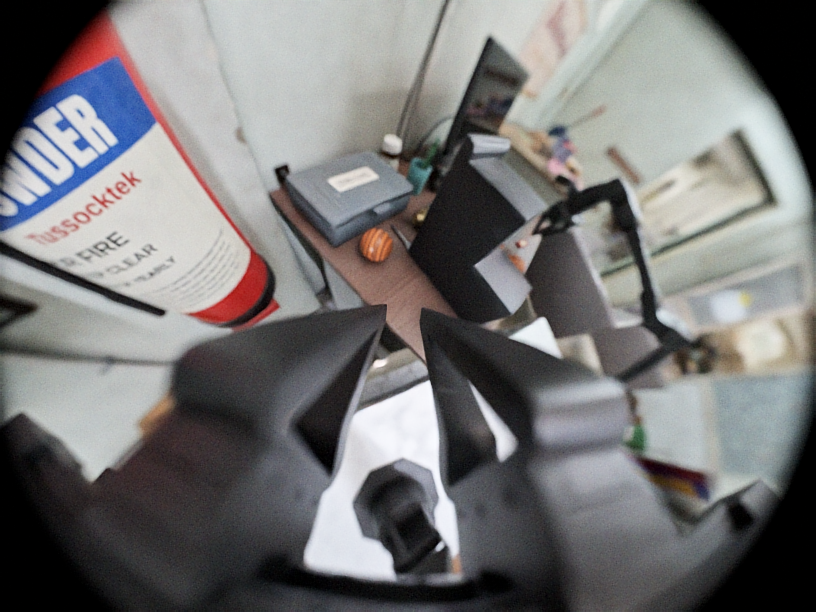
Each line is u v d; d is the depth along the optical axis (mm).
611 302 2078
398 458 348
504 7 222
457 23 230
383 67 257
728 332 2557
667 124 733
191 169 97
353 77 244
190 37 61
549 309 978
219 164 174
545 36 352
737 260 741
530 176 656
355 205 280
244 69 139
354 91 270
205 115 122
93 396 204
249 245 208
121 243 66
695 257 1063
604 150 1236
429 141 572
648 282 226
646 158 1010
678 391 1169
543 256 1010
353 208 277
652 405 1338
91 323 163
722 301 933
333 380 57
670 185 3766
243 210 253
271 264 407
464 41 280
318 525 256
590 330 752
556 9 254
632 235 238
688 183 2208
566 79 775
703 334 3199
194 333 414
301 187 262
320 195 266
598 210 1612
